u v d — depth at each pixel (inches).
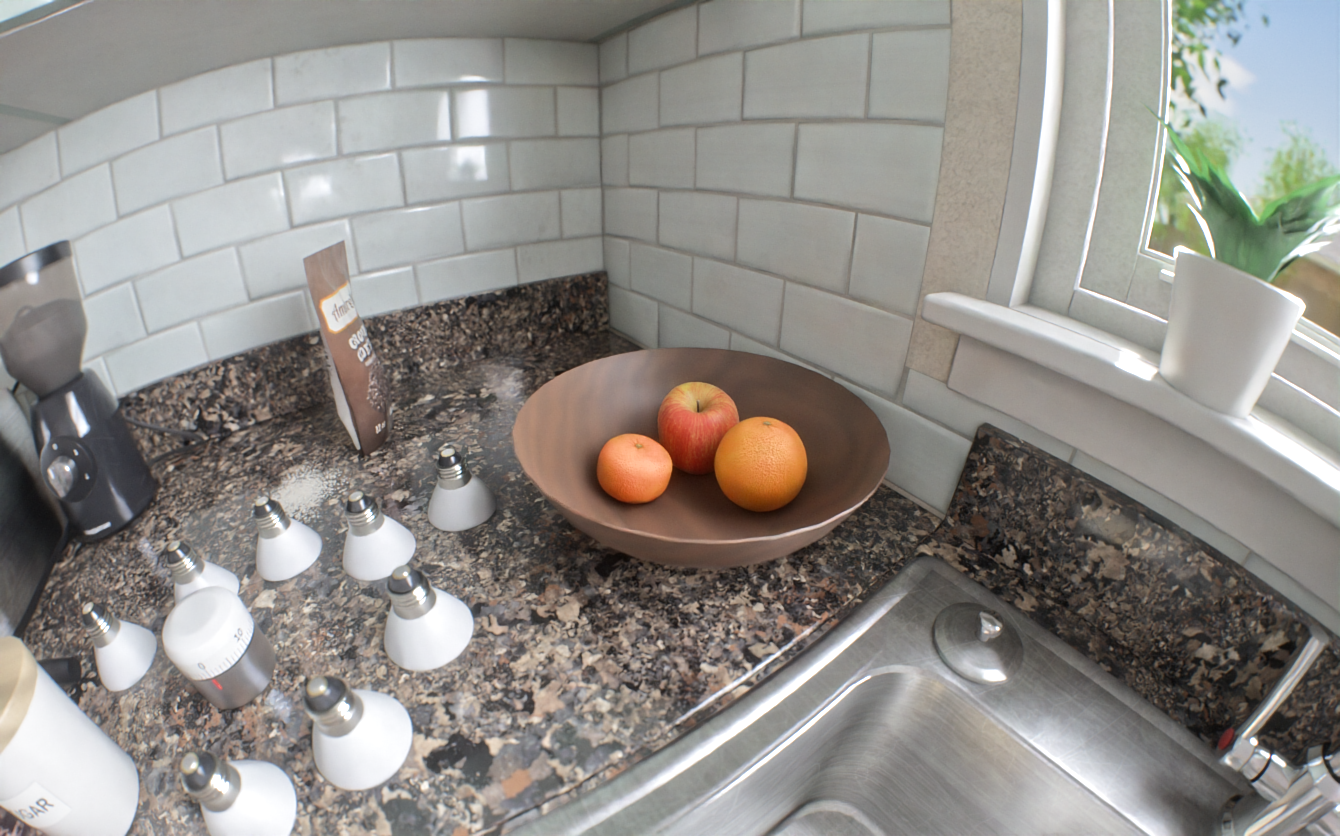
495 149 23.38
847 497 13.66
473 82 20.92
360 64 17.32
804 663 10.82
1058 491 11.28
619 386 18.94
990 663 10.05
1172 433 8.35
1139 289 9.79
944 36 10.03
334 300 16.16
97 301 13.80
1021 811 8.41
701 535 14.77
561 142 25.22
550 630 11.86
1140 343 10.06
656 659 11.19
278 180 17.70
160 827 5.41
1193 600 8.07
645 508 15.88
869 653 11.01
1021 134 9.70
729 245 20.62
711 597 12.90
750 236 19.39
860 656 10.96
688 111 19.71
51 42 4.02
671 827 7.77
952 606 11.83
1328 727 3.83
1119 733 7.85
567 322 30.15
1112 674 9.40
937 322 12.16
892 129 12.71
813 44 13.55
